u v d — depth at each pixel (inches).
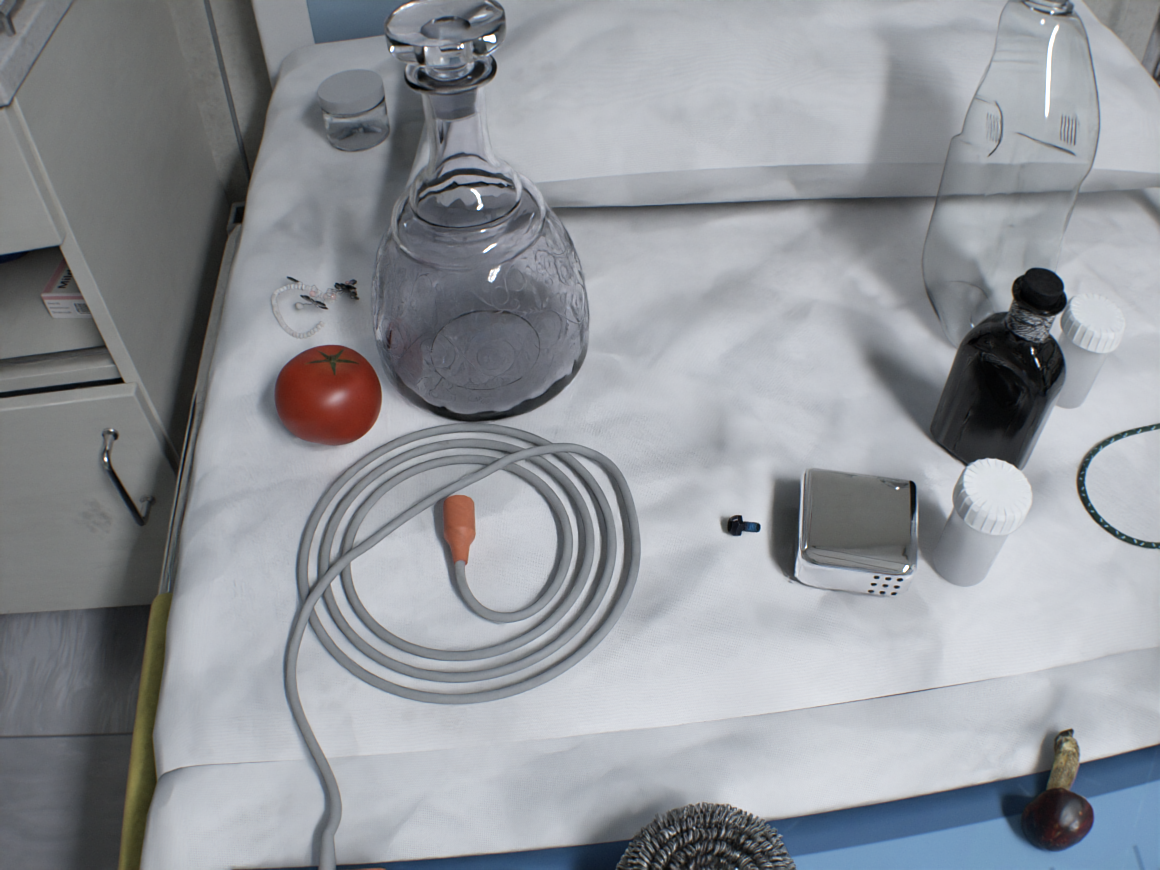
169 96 41.02
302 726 19.14
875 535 20.68
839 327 26.43
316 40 39.59
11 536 41.58
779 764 18.85
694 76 25.55
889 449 23.70
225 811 18.32
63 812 43.53
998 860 17.17
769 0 26.28
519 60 26.22
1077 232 29.10
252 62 44.26
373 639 20.73
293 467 23.72
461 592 20.97
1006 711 19.28
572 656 20.08
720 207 29.85
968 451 22.90
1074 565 21.44
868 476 21.69
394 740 19.64
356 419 22.92
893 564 20.26
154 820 18.48
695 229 29.14
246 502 23.09
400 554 22.04
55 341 37.59
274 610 21.22
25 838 42.55
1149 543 21.56
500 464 23.08
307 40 39.59
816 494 21.41
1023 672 20.27
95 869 41.78
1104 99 25.93
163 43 40.25
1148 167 26.49
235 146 47.68
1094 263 28.18
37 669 48.52
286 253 28.89
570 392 25.09
